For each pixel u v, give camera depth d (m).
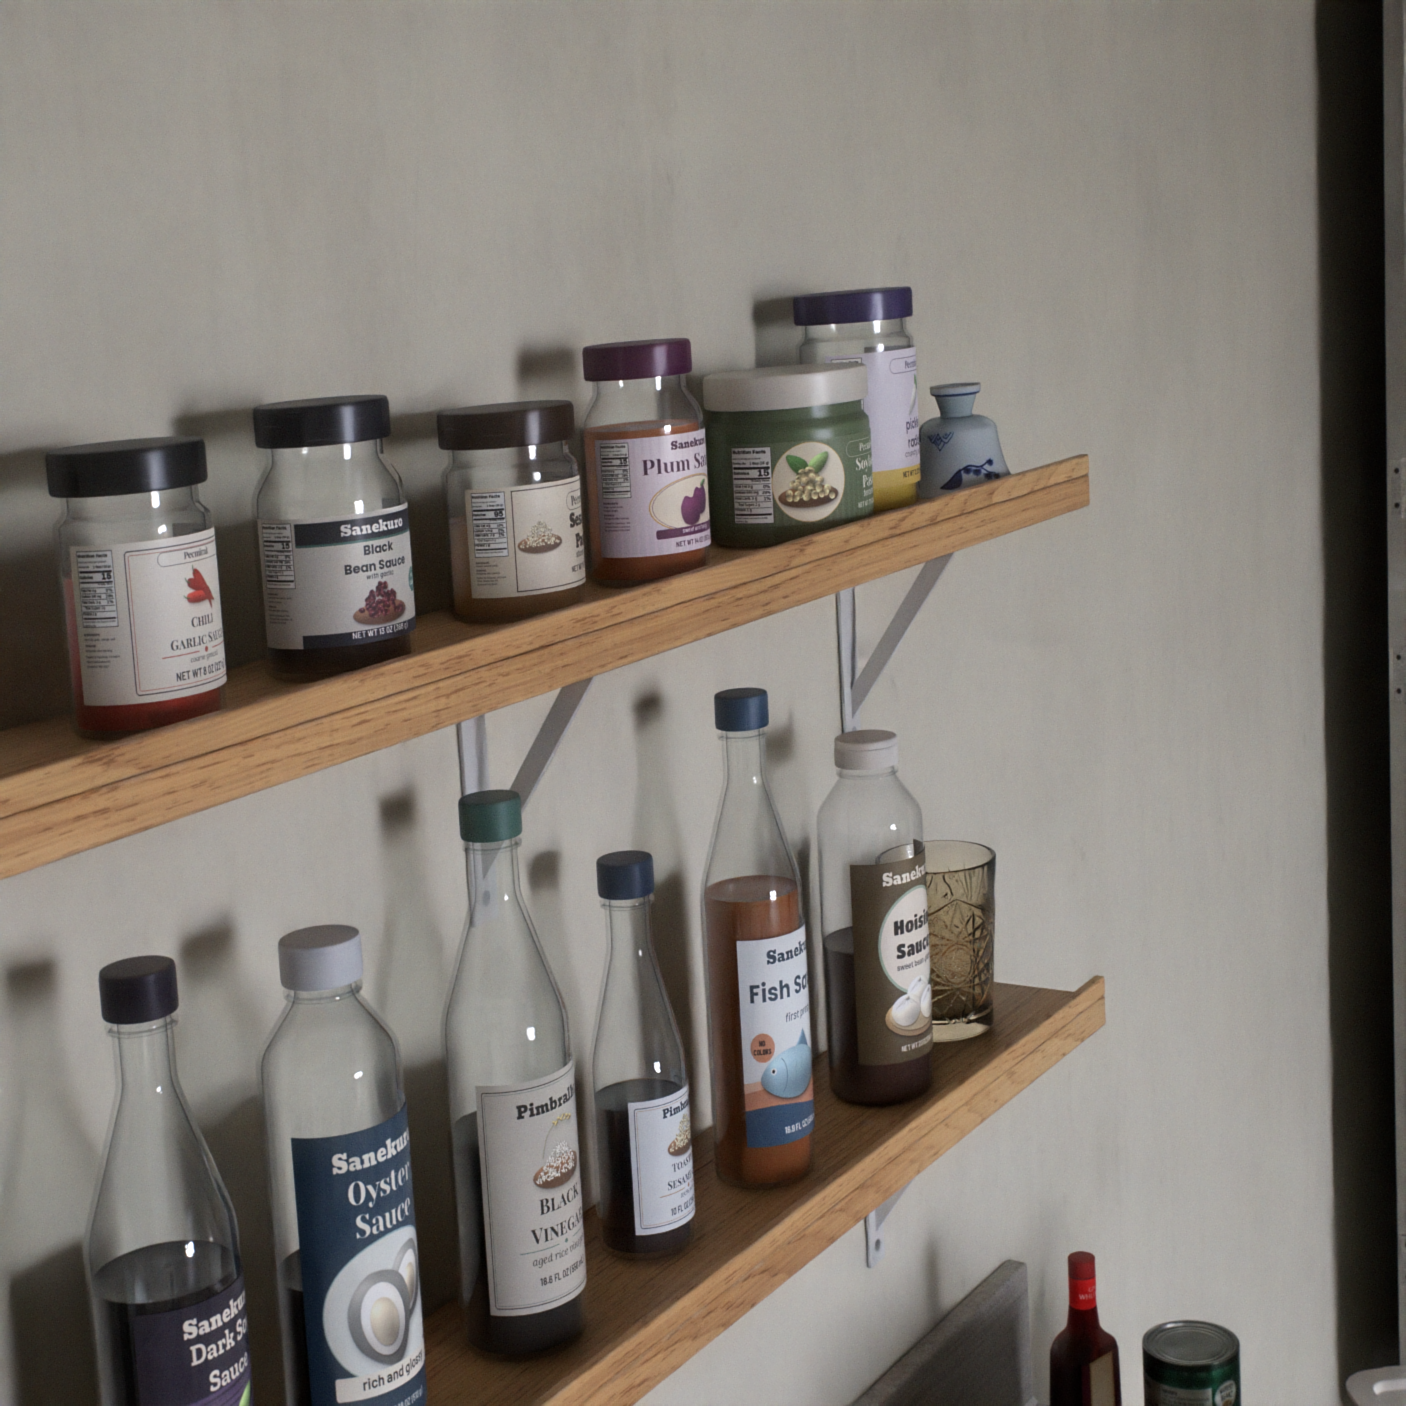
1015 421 1.876
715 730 1.515
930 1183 1.792
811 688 1.618
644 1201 1.319
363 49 1.211
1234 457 2.291
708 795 1.511
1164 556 2.149
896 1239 1.748
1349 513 2.594
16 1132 1.042
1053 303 1.929
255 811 1.161
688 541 1.293
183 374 1.112
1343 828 2.612
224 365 1.134
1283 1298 2.488
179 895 1.120
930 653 1.766
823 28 1.603
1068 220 1.949
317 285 1.187
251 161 1.146
